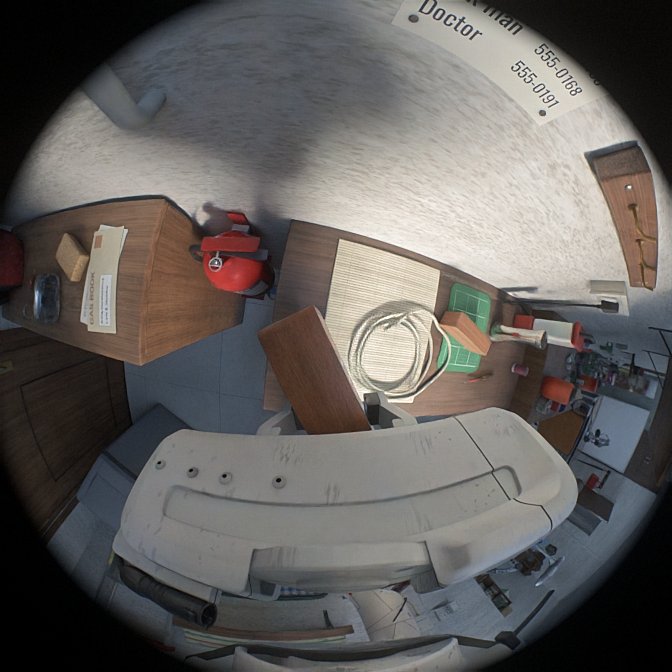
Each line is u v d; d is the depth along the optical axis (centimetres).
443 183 18.9
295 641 24.4
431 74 6.1
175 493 5.5
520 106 5.4
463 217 24.8
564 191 10.5
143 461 64.9
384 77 7.4
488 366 56.8
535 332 40.1
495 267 39.1
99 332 24.7
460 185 18.1
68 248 17.2
